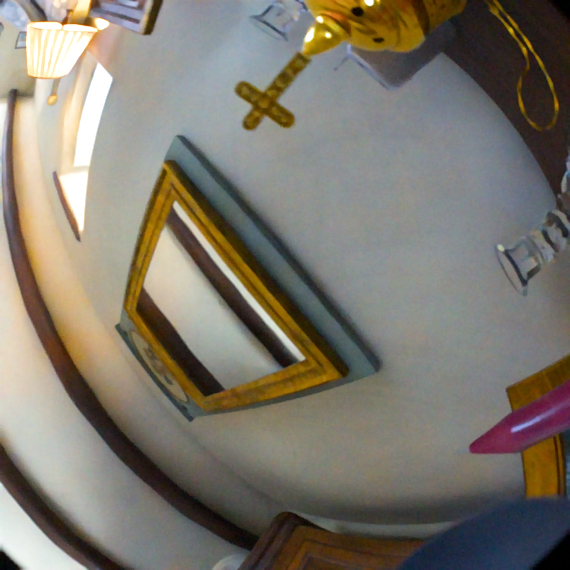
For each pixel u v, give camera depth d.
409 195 0.275
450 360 0.320
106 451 0.900
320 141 0.305
